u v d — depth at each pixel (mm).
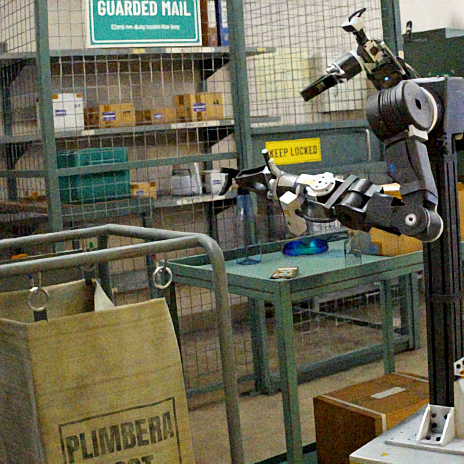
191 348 4580
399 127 1573
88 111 4355
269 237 5330
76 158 3234
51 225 3096
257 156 3630
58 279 2011
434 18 6297
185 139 4964
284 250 2319
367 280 1955
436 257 1738
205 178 4747
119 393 1616
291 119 5458
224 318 1659
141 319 1643
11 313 1840
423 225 1494
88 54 4105
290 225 1650
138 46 3292
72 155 3236
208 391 3542
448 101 1670
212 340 4736
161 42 3356
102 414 1594
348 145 3956
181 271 2112
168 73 4878
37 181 4380
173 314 2192
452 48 5342
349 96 5637
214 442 3127
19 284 1945
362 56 1990
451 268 1731
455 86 1699
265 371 3661
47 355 1521
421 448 1724
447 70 5397
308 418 3343
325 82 1979
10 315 1838
